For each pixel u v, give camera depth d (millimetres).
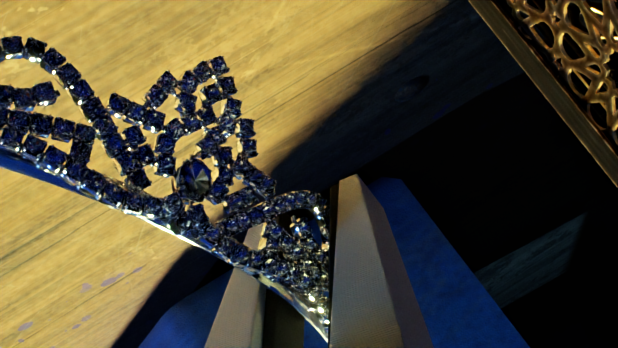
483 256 729
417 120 455
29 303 397
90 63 290
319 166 438
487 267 764
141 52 299
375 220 150
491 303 416
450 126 483
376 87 404
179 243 426
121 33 287
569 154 631
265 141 391
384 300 132
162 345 445
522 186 633
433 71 421
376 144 452
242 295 149
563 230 799
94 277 409
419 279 425
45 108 297
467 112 479
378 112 425
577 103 251
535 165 611
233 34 318
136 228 393
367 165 467
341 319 134
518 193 642
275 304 147
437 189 549
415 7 367
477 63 438
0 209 329
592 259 970
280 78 357
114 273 416
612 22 227
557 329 1231
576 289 1063
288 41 339
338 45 359
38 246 363
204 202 407
